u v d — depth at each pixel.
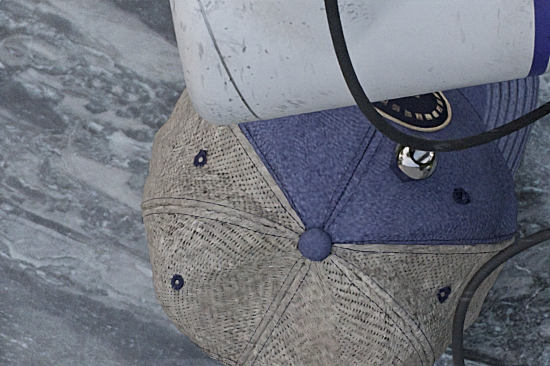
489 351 0.849
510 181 0.773
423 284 0.738
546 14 0.505
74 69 0.849
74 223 0.849
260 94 0.517
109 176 0.849
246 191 0.728
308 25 0.495
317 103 0.530
